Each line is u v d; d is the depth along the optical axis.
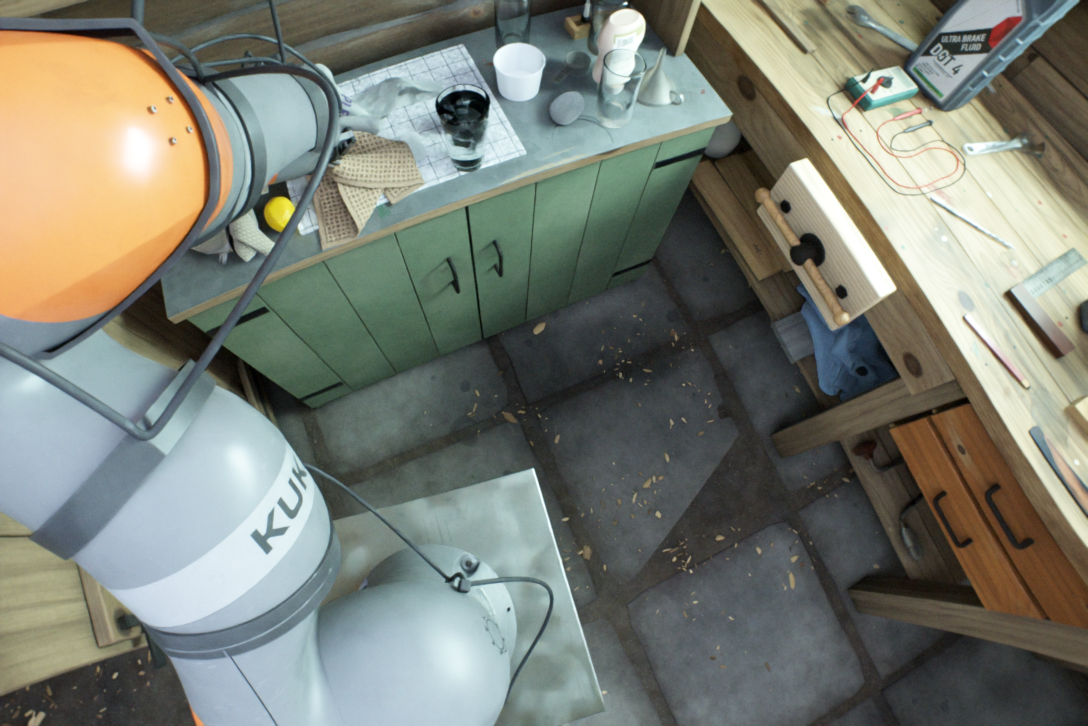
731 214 1.658
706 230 1.918
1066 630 0.861
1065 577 0.809
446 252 1.122
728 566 1.552
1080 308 0.878
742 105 1.136
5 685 0.426
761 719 1.408
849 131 0.985
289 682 0.303
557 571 0.782
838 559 1.559
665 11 1.037
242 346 1.095
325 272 0.994
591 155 0.989
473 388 1.711
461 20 1.076
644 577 1.543
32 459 0.217
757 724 1.403
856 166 0.960
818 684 1.439
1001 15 0.842
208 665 0.270
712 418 1.701
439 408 1.687
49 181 0.166
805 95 1.014
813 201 0.937
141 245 0.202
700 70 1.216
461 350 1.750
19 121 0.159
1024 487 0.805
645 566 1.554
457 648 0.380
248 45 0.913
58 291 0.186
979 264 0.901
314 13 0.916
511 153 0.980
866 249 0.900
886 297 0.967
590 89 1.043
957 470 0.968
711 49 1.144
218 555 0.250
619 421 1.689
